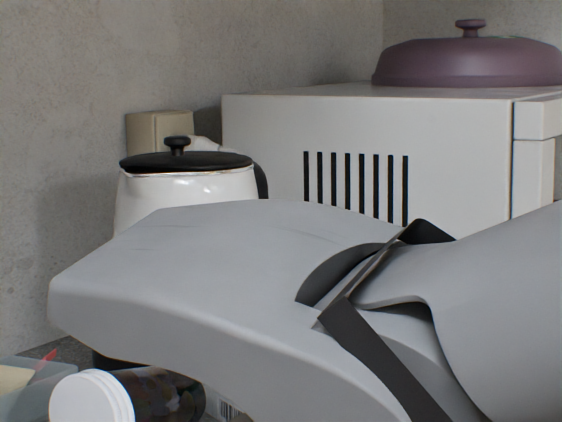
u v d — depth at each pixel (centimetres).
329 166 124.7
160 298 31.1
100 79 122.5
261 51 150.4
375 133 121.5
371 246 34.9
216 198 102.1
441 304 29.0
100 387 82.4
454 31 176.0
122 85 125.9
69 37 117.7
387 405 28.9
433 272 29.9
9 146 111.6
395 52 143.6
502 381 28.0
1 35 109.3
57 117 117.2
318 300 34.6
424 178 119.9
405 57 141.7
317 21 162.7
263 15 150.0
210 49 140.1
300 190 126.9
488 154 116.2
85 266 34.1
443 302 29.0
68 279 33.5
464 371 28.5
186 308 30.6
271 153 127.8
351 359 29.6
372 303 30.4
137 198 102.1
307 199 126.7
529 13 170.2
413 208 121.1
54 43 115.8
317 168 125.4
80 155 120.8
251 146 128.8
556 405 27.9
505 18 172.0
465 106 116.4
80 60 119.5
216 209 36.7
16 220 113.3
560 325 26.8
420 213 120.8
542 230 28.0
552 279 27.0
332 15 166.5
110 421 81.9
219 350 30.5
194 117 138.4
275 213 35.9
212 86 141.2
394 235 35.3
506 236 28.9
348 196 124.3
